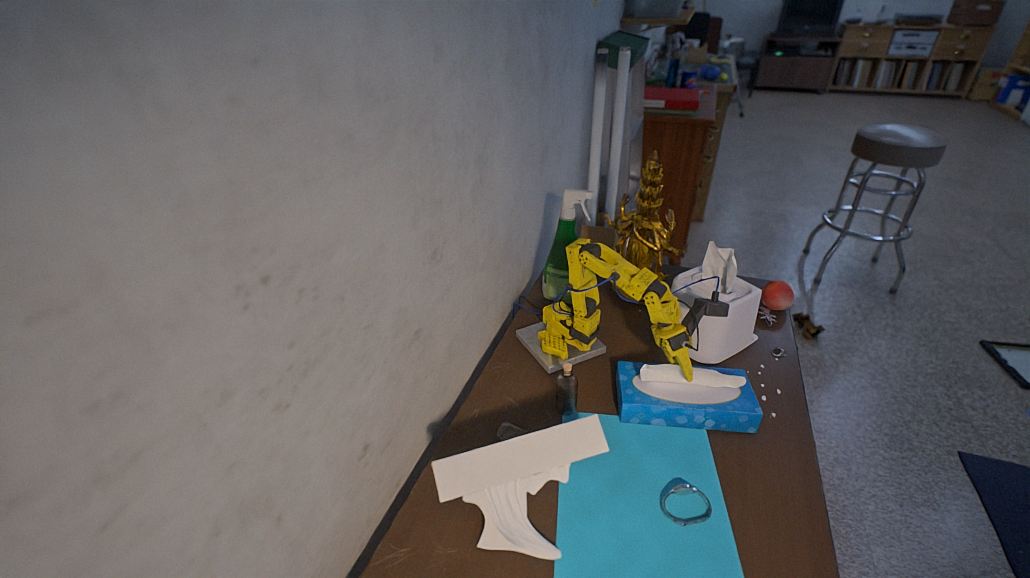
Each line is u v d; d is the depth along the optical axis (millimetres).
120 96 342
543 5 1143
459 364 1035
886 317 2410
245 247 465
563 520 743
